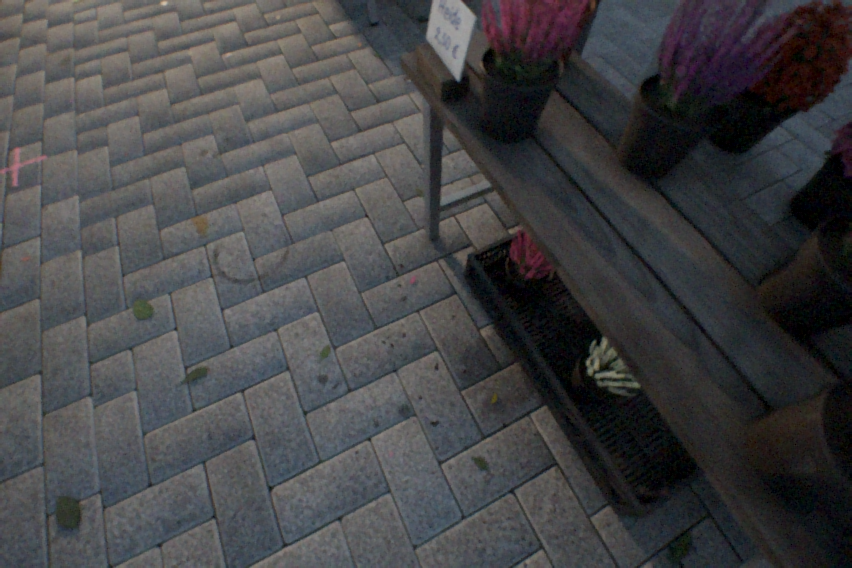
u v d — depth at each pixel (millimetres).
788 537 326
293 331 894
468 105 597
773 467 328
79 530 701
